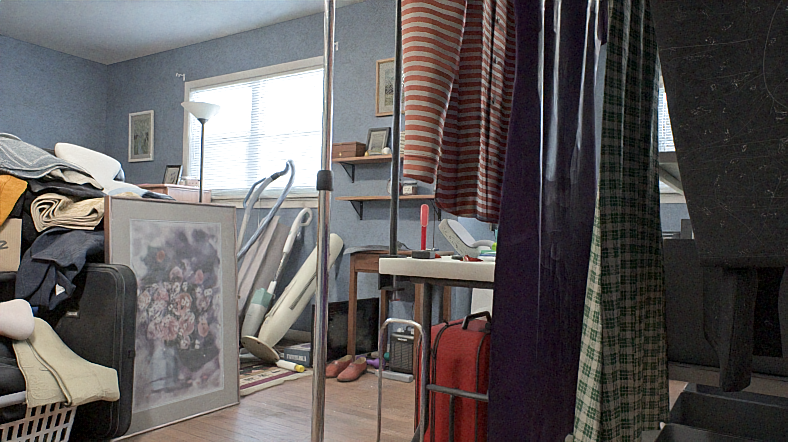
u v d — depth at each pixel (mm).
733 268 604
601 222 713
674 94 621
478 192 934
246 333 3584
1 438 1714
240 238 4201
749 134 573
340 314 3436
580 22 987
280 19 4301
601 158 702
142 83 5320
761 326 711
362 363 3222
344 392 2855
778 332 700
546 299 903
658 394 971
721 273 664
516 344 785
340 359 3325
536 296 805
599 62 4669
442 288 3518
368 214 3848
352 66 3962
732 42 592
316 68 4146
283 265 3998
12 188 2210
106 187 3329
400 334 3274
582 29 990
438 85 796
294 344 4059
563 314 967
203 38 4779
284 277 4260
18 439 1755
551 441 924
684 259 1129
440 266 1401
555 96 909
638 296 882
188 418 2385
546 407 905
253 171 4495
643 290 895
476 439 1512
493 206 1022
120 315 2016
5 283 2205
